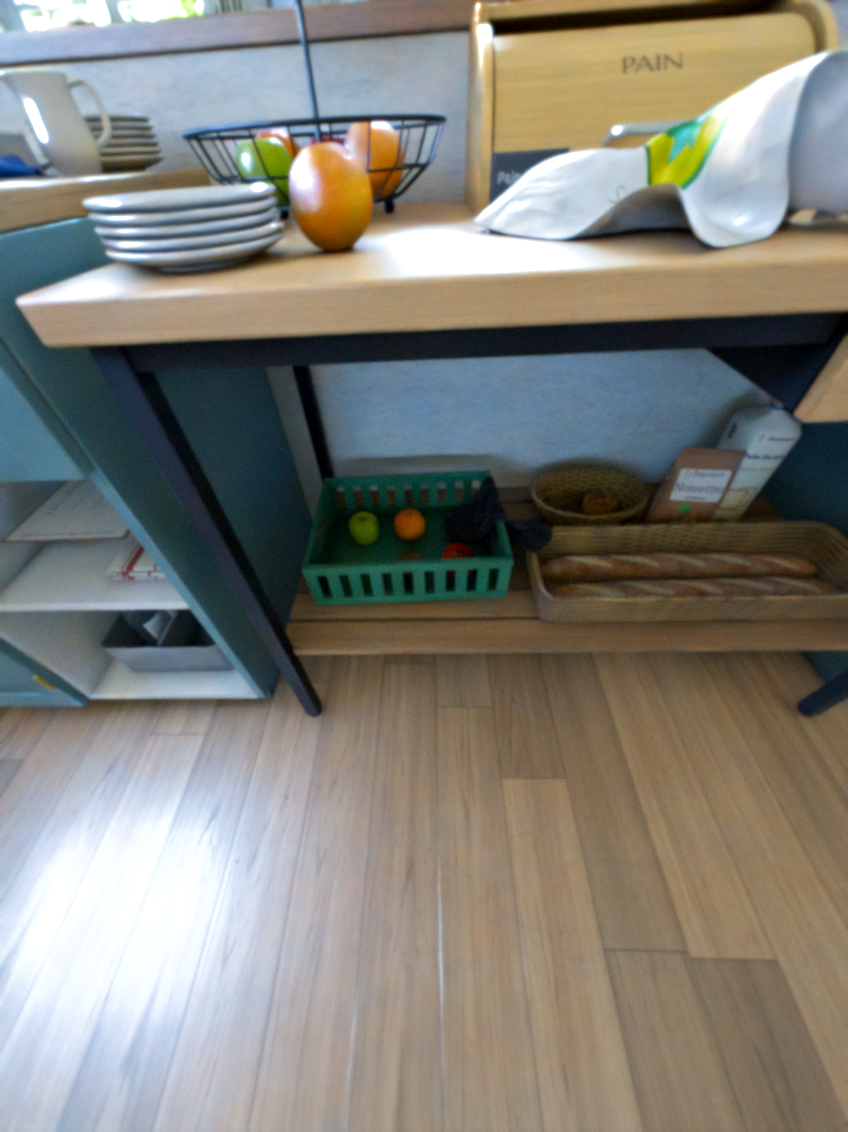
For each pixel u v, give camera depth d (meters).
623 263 0.288
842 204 0.317
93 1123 0.546
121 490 0.469
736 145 0.316
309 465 1.105
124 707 0.966
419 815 0.781
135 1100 0.558
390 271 0.306
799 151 0.302
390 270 0.309
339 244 0.366
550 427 1.010
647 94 0.437
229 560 0.540
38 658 0.750
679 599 0.685
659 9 0.478
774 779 0.795
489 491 0.873
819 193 0.317
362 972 0.635
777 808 0.761
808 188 0.317
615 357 0.886
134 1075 0.573
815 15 0.429
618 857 0.721
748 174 0.318
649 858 0.718
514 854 0.731
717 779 0.800
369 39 0.578
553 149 0.422
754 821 0.749
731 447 0.828
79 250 0.419
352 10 0.555
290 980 0.632
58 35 0.575
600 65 0.437
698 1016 0.587
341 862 0.735
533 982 0.619
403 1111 0.541
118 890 0.721
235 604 0.733
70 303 0.304
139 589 0.675
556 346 0.342
